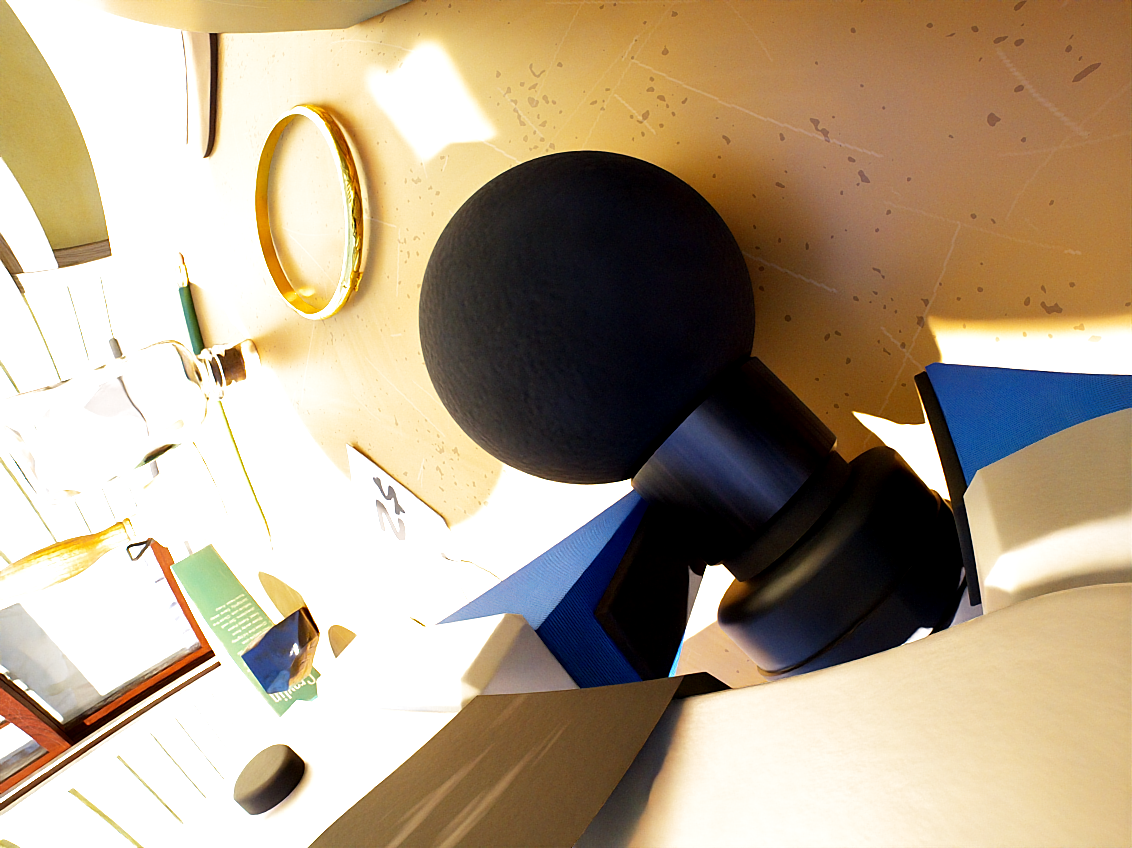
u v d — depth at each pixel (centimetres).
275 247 16.9
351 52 11.8
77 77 28.4
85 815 180.3
